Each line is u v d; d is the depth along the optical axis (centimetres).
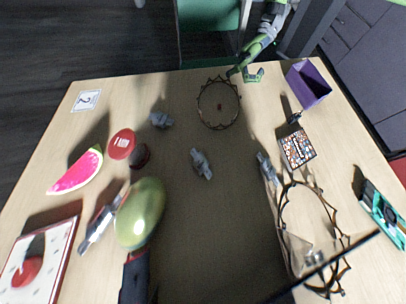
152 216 23.2
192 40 157.6
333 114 47.2
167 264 24.7
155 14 173.3
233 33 128.8
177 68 133.5
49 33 133.9
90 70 119.1
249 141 38.3
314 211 31.9
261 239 28.2
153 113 38.6
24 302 20.0
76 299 21.6
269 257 27.0
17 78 106.6
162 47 145.3
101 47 133.9
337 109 48.6
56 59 120.1
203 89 44.8
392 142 107.5
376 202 33.7
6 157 81.2
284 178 34.7
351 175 37.4
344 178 36.7
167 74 46.2
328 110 47.8
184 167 32.9
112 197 28.3
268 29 43.3
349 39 135.4
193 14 77.6
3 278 20.8
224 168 34.0
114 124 35.7
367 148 42.3
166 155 33.7
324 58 171.0
